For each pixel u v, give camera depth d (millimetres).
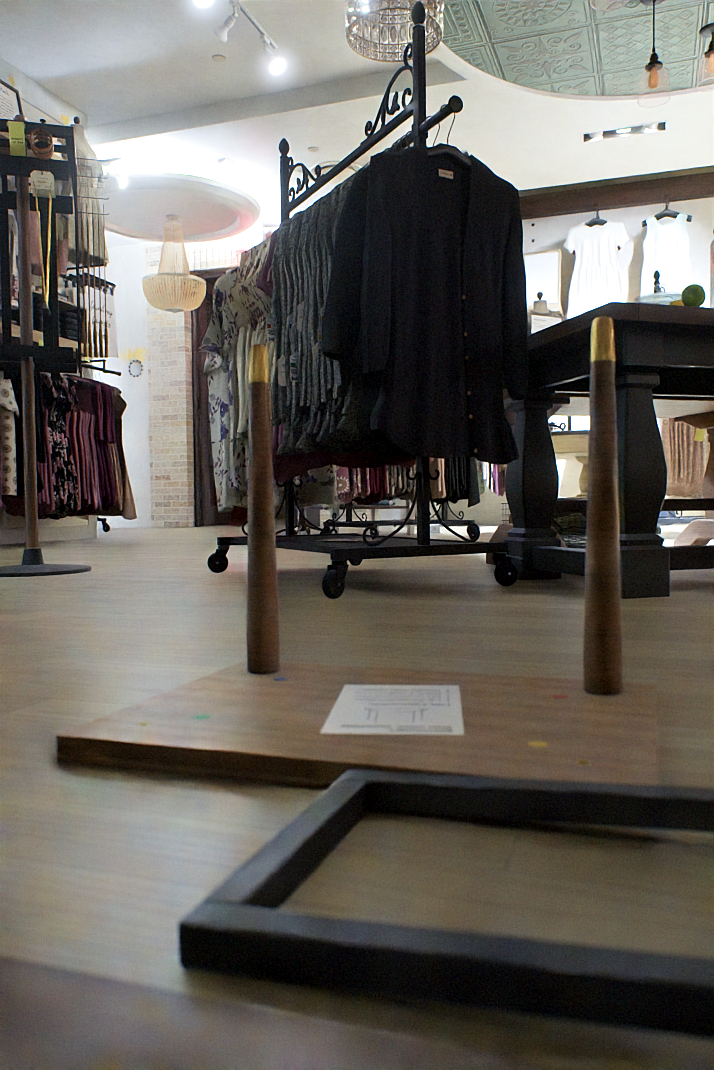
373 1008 416
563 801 627
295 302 2436
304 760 739
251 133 6343
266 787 741
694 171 7720
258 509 1100
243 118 6107
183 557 3936
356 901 528
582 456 6143
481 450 2222
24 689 1148
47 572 2999
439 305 2162
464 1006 417
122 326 9111
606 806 617
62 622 1800
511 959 397
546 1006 391
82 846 618
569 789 628
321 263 2316
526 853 596
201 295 7745
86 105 6182
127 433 9146
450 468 5198
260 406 1099
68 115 6146
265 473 1102
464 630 1624
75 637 1594
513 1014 410
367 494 4852
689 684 1131
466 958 402
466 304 2203
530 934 485
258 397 1099
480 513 8410
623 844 610
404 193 2079
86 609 2020
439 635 1567
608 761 720
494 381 2245
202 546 4926
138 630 1673
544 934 485
